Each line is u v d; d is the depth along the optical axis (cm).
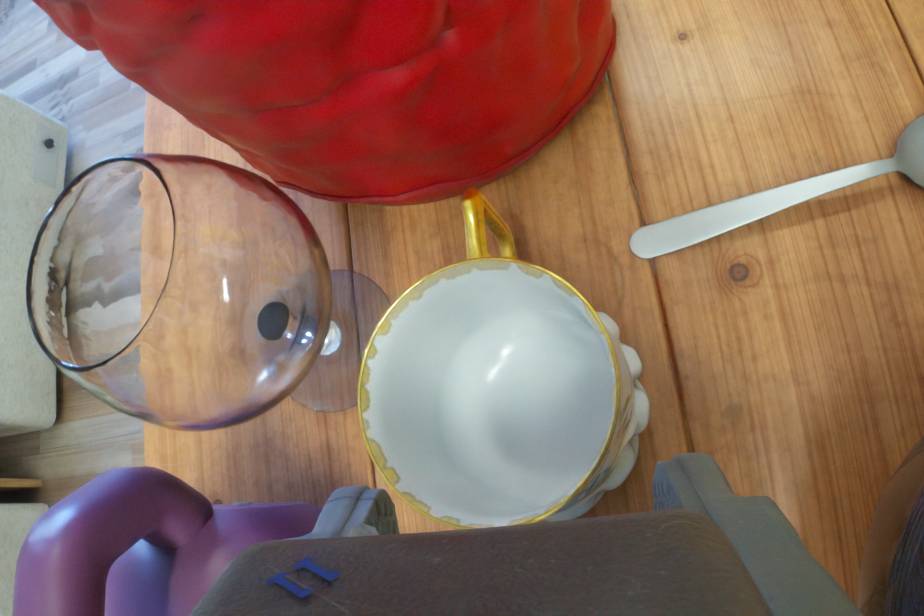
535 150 29.6
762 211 27.4
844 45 28.3
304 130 25.1
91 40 21.4
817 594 7.4
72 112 162.3
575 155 31.7
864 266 26.3
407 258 33.5
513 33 22.8
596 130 31.6
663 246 29.3
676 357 28.3
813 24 29.0
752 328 27.4
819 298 26.7
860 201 26.8
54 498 137.1
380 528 12.3
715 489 10.7
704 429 27.2
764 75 29.4
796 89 28.7
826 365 26.1
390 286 33.5
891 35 27.6
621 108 31.4
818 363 26.2
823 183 26.4
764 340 27.1
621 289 29.7
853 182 25.9
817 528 24.8
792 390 26.3
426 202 33.1
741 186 28.8
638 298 29.3
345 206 35.6
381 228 34.4
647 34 31.8
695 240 28.7
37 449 141.8
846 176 26.0
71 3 18.2
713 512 9.9
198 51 19.6
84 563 19.0
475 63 23.0
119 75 158.5
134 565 24.4
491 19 21.5
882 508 16.4
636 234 29.8
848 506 24.6
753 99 29.3
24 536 123.6
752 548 8.7
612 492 28.0
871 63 27.7
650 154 30.5
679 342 28.3
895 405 24.8
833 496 24.9
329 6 18.2
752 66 29.7
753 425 26.6
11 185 135.1
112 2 17.3
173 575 23.5
